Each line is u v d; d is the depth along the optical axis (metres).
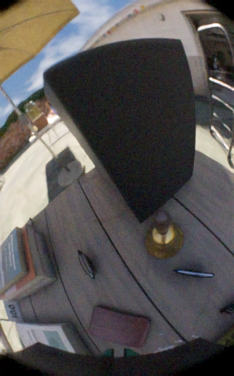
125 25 1.327
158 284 0.144
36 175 2.399
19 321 0.119
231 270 0.096
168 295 0.125
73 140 2.593
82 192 0.339
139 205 0.174
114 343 0.084
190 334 0.054
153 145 0.121
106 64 0.058
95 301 0.156
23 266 0.167
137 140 0.108
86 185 0.350
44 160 2.694
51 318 0.140
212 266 0.120
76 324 0.126
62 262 0.231
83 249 0.234
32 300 0.179
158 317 0.104
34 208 1.707
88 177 0.367
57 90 0.057
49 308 0.160
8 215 2.030
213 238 0.146
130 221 0.234
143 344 0.070
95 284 0.179
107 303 0.148
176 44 0.057
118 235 0.226
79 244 0.245
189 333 0.057
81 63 0.052
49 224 0.318
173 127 0.120
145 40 0.051
